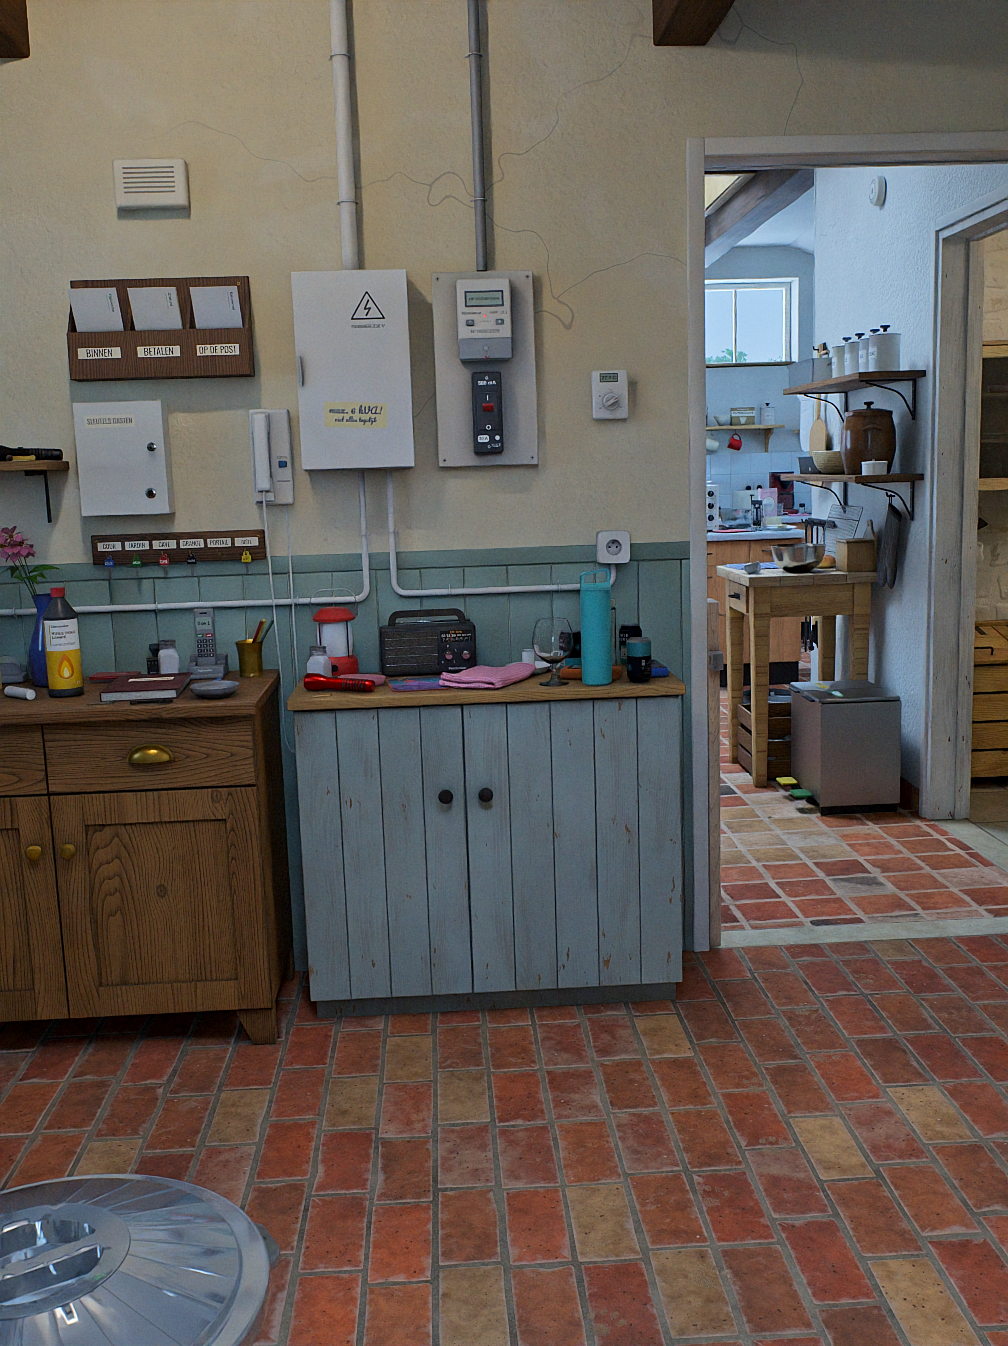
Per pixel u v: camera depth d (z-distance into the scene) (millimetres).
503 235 3127
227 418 3163
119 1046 2974
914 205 4518
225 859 2868
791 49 3093
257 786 2858
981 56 3121
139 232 3082
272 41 3030
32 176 3050
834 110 3122
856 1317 1955
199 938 2895
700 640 3295
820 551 4991
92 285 3080
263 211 3089
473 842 2987
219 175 3071
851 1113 2563
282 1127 2581
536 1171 2389
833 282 5447
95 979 2889
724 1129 2517
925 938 3476
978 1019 2968
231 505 3200
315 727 2924
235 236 3095
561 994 3112
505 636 3279
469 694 2915
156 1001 2905
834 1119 2541
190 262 3099
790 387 5333
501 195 3112
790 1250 2126
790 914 3695
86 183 3057
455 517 3231
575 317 3168
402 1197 2318
